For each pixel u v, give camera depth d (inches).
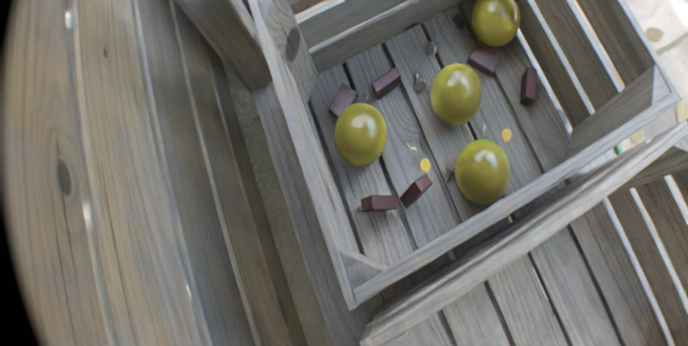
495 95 22.63
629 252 20.48
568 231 20.83
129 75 15.10
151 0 20.25
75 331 7.65
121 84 14.19
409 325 11.72
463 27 23.91
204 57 27.20
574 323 19.07
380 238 20.36
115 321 9.41
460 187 19.61
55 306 7.29
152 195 13.81
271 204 29.21
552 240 20.28
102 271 9.76
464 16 24.49
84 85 11.60
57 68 10.30
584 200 12.76
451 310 19.35
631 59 15.47
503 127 22.07
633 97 15.44
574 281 19.67
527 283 19.68
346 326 19.58
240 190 24.62
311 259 20.52
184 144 18.45
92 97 11.88
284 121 22.71
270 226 28.76
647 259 18.87
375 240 20.34
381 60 23.29
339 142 19.34
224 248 18.68
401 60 23.28
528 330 19.03
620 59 16.13
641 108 14.52
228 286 17.43
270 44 14.51
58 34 10.77
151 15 19.58
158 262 12.56
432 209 20.78
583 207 12.70
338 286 20.14
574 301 19.38
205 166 20.19
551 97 23.10
